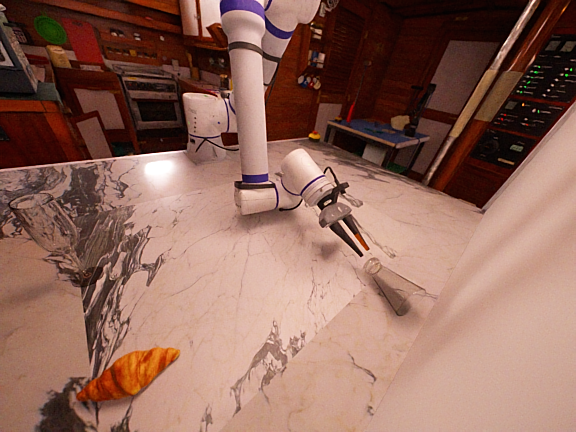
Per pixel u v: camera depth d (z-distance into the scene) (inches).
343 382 15.15
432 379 9.88
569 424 3.74
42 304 16.36
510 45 35.31
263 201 25.47
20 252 19.71
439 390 8.59
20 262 18.90
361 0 87.56
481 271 15.30
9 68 34.20
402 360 16.99
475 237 29.84
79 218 24.34
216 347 15.73
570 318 5.35
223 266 21.86
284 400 13.84
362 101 126.76
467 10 94.03
